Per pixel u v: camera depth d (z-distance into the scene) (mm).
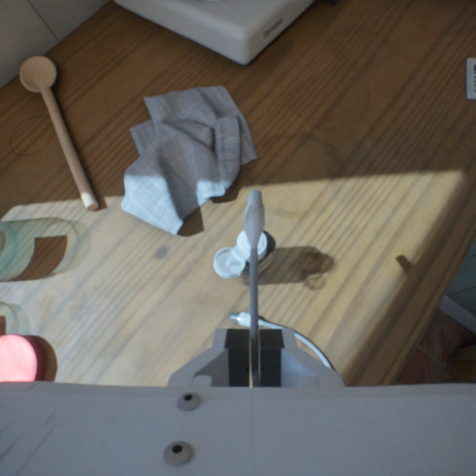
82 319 303
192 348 287
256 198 155
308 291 296
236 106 371
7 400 78
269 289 299
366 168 334
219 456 63
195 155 328
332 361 275
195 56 406
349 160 339
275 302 295
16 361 280
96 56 421
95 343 295
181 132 329
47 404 77
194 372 101
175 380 98
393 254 302
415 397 77
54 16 416
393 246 305
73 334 299
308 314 290
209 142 341
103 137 373
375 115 356
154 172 311
